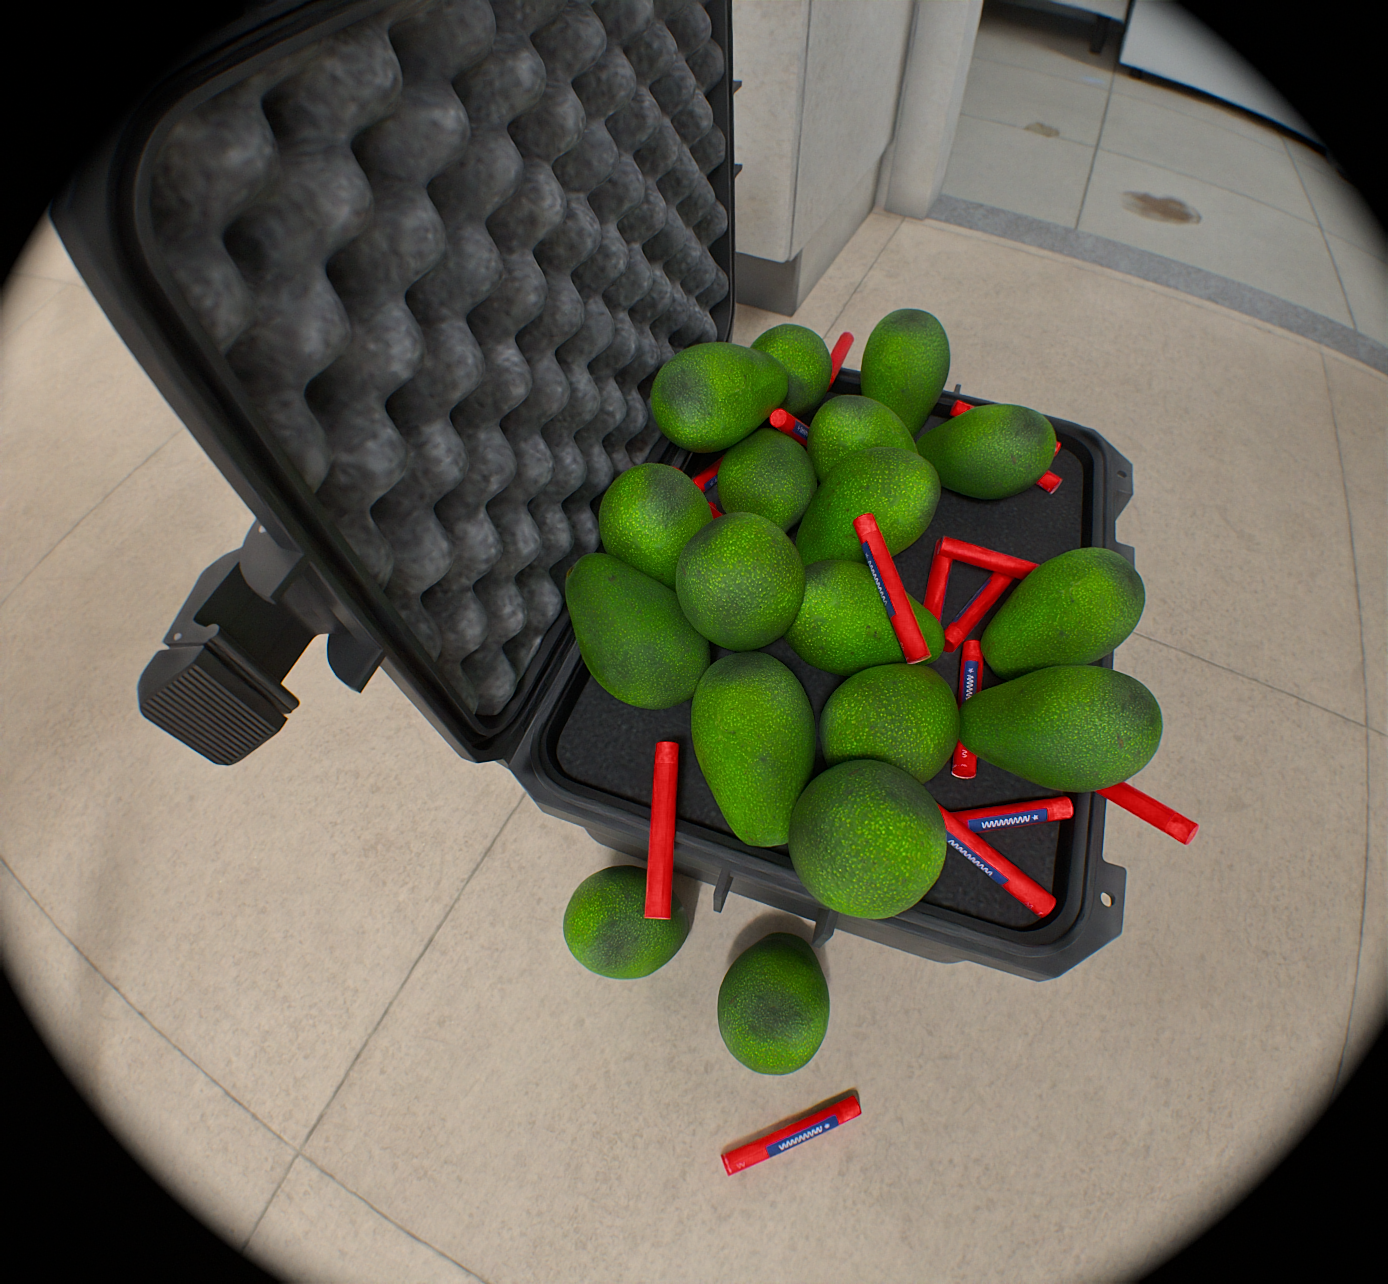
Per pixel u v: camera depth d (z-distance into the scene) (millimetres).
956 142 1126
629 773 374
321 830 476
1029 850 349
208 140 133
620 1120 381
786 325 462
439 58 197
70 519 651
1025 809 348
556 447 354
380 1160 364
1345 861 451
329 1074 390
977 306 829
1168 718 520
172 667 181
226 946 430
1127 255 916
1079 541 462
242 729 210
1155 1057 390
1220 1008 403
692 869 429
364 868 462
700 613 326
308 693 537
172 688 182
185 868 458
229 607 203
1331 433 713
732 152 434
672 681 354
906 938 331
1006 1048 398
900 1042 403
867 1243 343
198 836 471
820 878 266
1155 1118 370
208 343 147
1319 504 650
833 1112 372
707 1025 410
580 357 349
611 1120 381
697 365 390
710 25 346
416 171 206
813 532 406
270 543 198
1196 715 521
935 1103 383
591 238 303
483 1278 331
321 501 223
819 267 834
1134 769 303
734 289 520
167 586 599
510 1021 411
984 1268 331
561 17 243
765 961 367
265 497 176
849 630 358
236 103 136
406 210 202
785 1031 337
